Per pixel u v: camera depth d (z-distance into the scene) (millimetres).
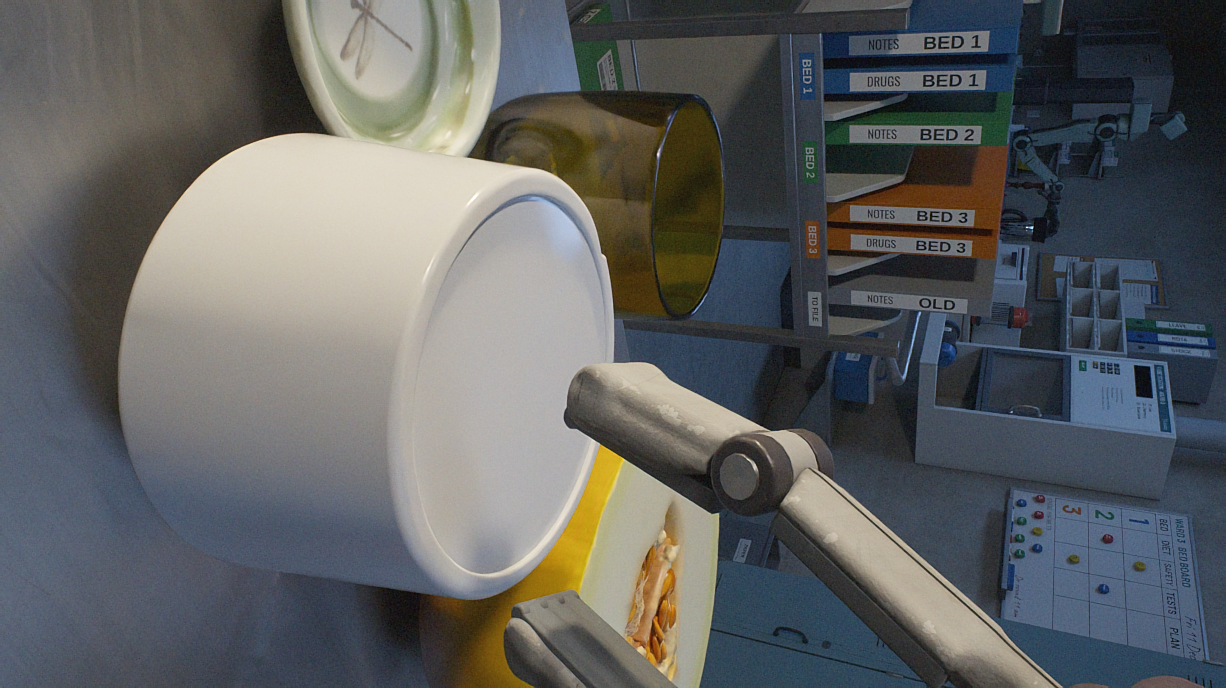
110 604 210
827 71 1419
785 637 2890
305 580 270
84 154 193
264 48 236
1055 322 4690
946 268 1630
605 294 236
